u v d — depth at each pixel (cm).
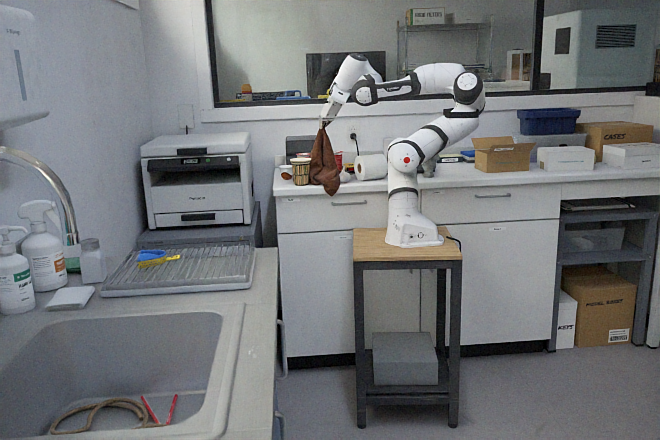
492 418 226.1
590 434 214.4
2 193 130.0
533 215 250.5
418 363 220.9
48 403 107.4
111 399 111.8
